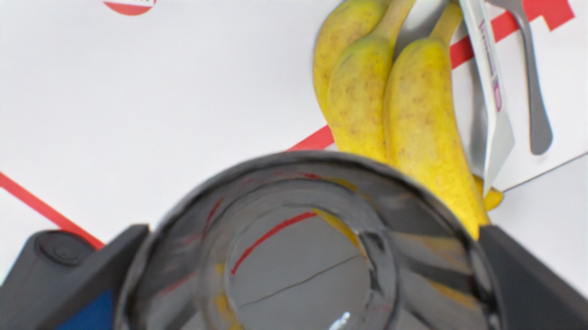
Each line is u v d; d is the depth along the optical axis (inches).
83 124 12.96
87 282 3.17
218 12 10.93
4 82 12.19
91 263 3.46
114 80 12.09
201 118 12.75
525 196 13.55
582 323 2.60
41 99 12.49
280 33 11.21
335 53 10.28
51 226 15.52
